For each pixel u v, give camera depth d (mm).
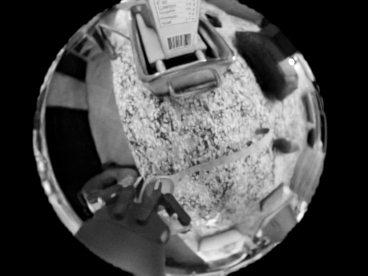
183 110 187
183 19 63
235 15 127
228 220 216
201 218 216
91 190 685
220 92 180
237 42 159
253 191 202
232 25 148
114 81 186
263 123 182
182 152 196
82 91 966
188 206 211
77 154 772
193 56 164
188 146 194
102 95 1098
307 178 101
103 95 1098
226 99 181
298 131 175
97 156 1180
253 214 213
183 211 87
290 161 188
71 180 557
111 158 1192
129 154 1170
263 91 173
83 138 937
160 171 203
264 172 195
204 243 199
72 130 758
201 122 188
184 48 125
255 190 201
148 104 188
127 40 169
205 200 208
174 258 1599
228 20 144
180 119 189
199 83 168
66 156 594
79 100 910
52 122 428
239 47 161
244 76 172
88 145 996
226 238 188
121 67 180
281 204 209
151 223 64
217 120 187
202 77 144
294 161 187
